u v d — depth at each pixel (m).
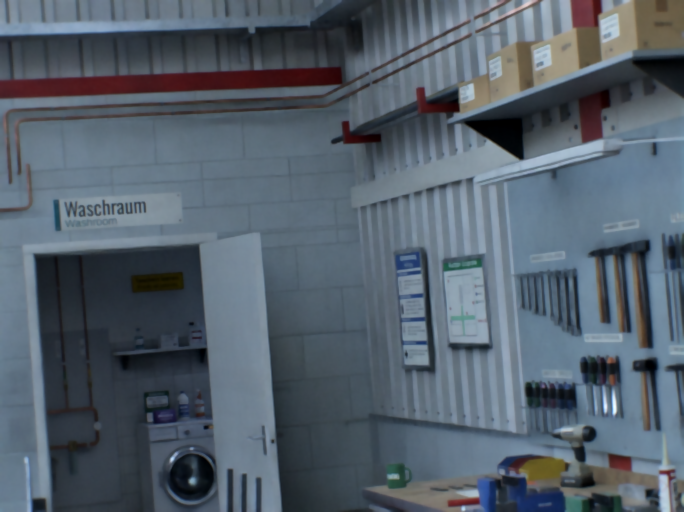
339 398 9.770
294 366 9.708
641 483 6.430
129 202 9.495
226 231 9.640
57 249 9.367
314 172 9.796
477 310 8.002
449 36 8.233
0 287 9.286
